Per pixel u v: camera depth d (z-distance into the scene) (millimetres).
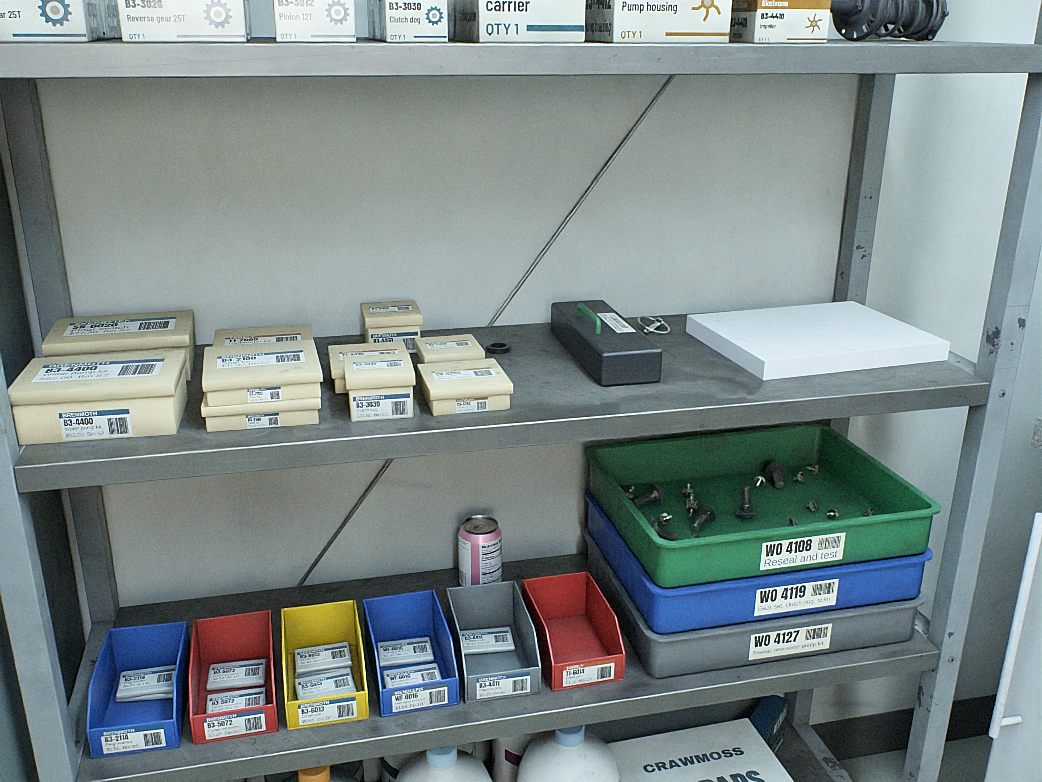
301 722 1214
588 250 1465
